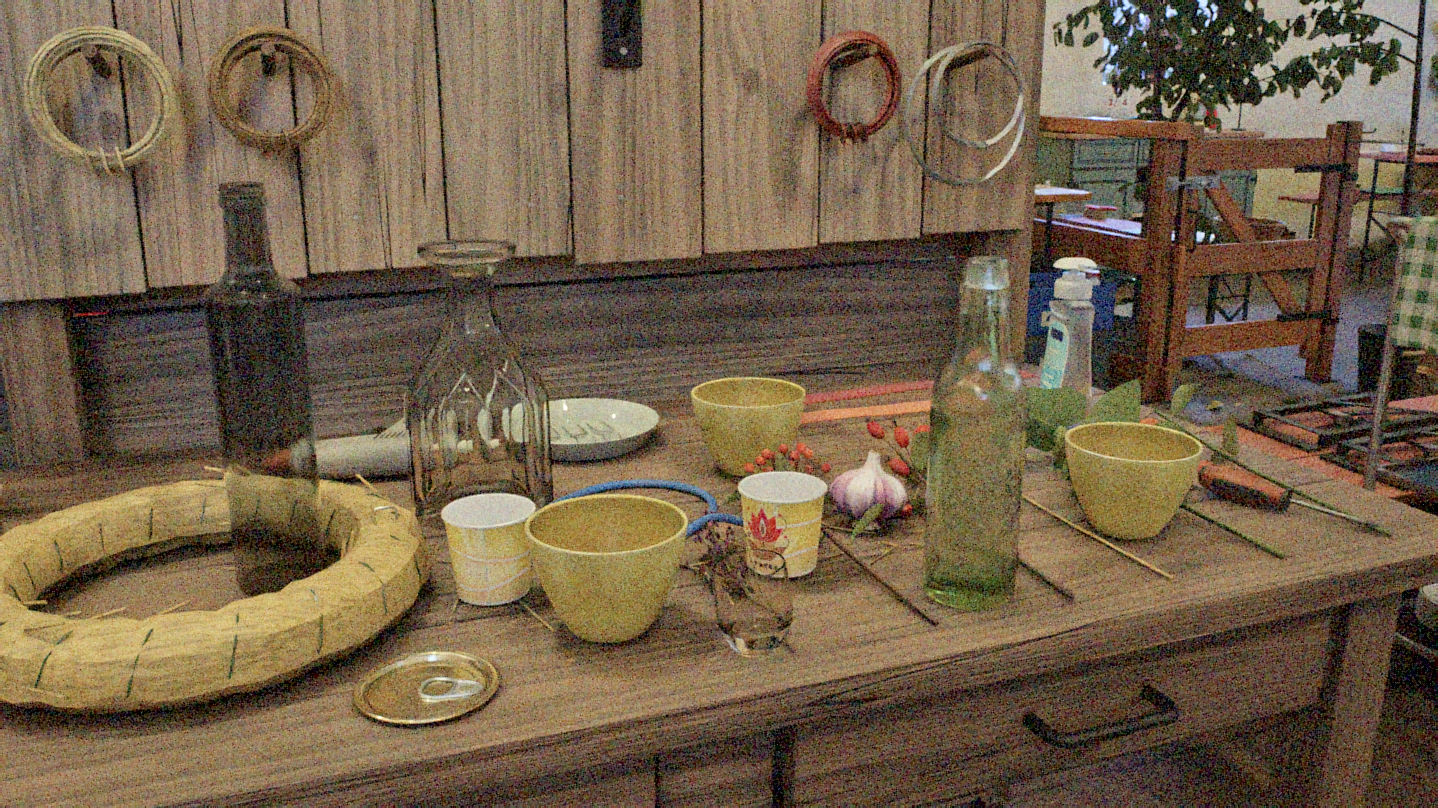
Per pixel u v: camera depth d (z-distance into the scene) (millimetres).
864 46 1220
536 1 1139
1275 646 860
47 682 617
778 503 788
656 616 761
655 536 765
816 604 777
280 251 1113
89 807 557
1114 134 4270
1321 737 933
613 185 1214
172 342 1168
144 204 1060
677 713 651
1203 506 950
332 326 1220
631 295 1329
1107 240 4467
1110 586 801
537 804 669
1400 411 2862
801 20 1241
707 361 1383
